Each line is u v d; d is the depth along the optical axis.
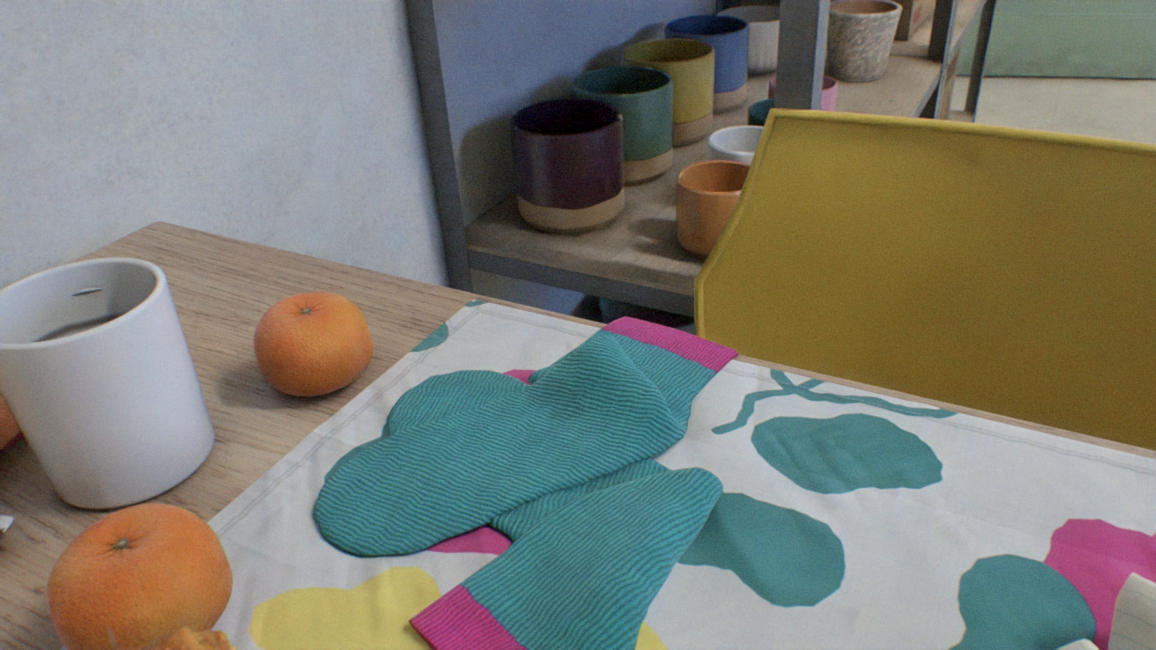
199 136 0.754
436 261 1.102
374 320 0.549
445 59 1.034
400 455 0.427
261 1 0.783
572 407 0.449
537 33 1.202
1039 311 0.646
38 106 0.629
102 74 0.666
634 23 1.464
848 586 0.352
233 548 0.387
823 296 0.713
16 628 0.356
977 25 3.199
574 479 0.403
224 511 0.407
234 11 0.760
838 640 0.330
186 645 0.228
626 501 0.383
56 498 0.422
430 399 0.468
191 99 0.740
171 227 0.684
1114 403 0.640
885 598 0.346
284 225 0.862
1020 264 0.641
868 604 0.343
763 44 1.570
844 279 0.701
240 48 0.773
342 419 0.463
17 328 0.408
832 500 0.394
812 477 0.407
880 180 0.662
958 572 0.356
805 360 0.742
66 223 0.665
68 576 0.316
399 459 0.425
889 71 1.608
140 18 0.684
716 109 1.440
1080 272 0.622
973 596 0.345
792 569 0.361
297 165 0.861
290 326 0.458
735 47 1.397
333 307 0.472
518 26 1.157
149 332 0.388
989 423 0.434
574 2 1.273
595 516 0.377
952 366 0.694
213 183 0.777
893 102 1.461
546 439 0.430
